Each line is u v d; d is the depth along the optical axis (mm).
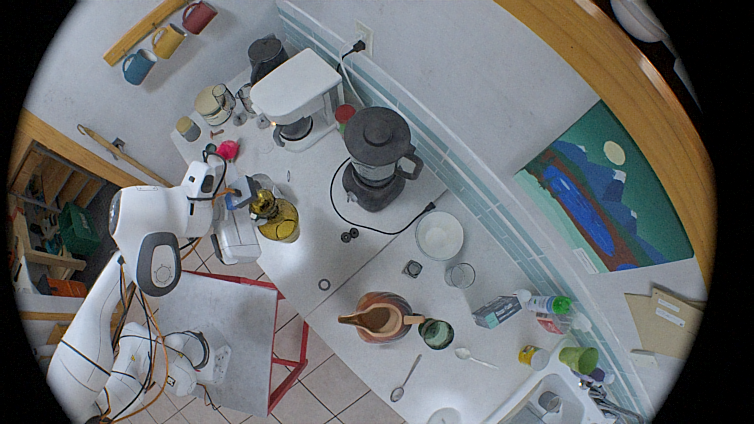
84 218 1859
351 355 968
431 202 1049
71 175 1826
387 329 937
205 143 1124
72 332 322
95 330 365
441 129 835
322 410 1741
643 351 579
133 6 572
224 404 931
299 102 861
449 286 1010
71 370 284
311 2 835
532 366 850
